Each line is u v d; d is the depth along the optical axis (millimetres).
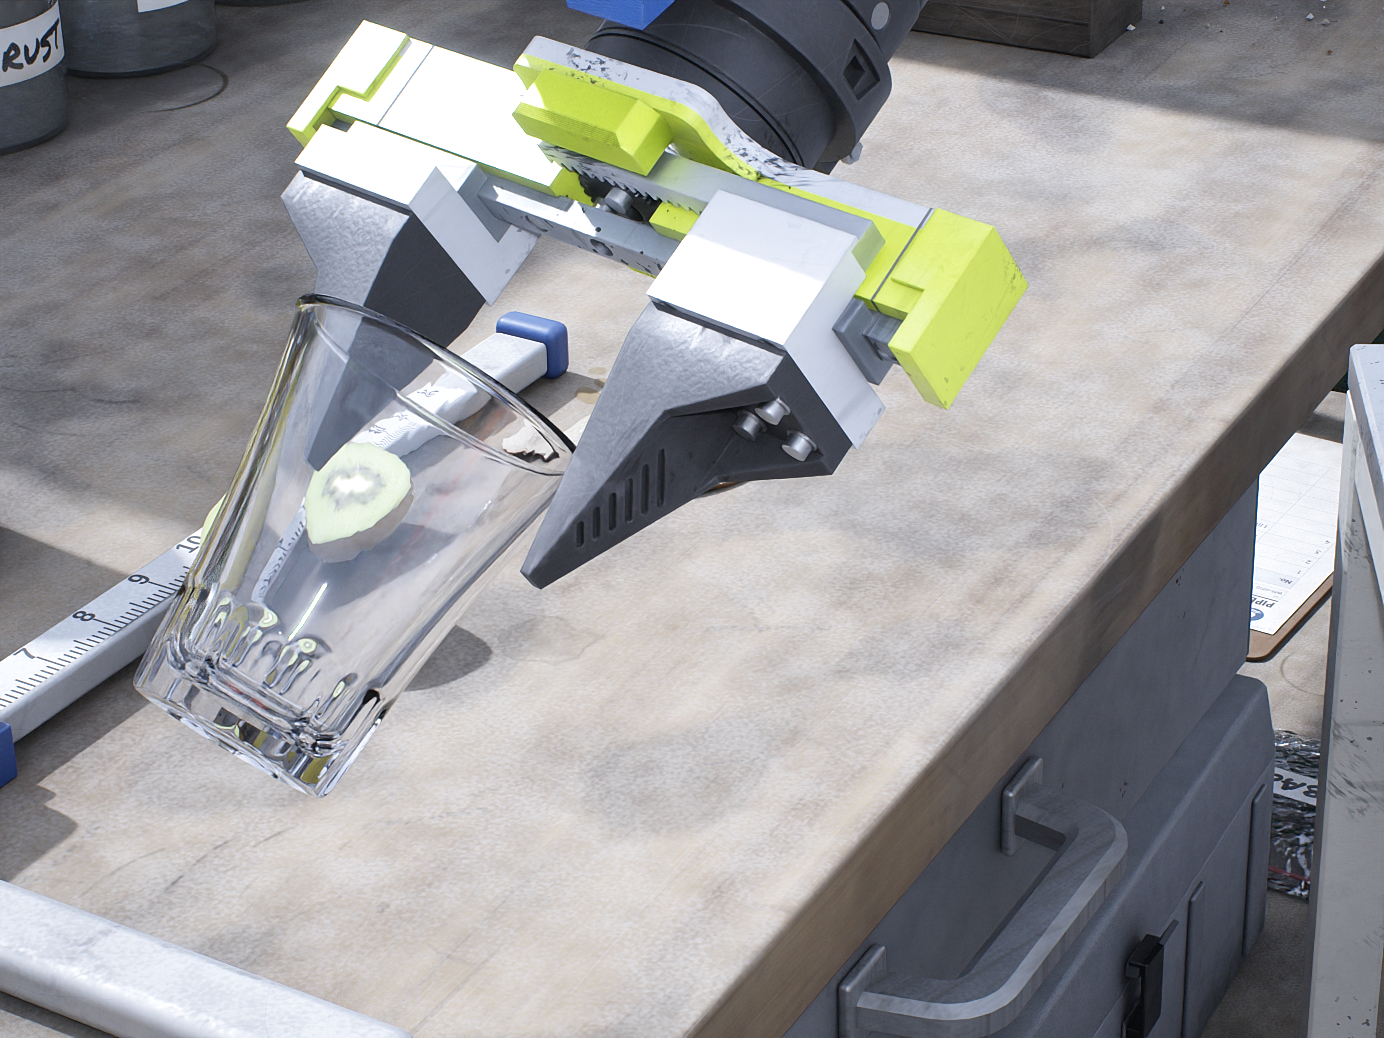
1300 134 1322
